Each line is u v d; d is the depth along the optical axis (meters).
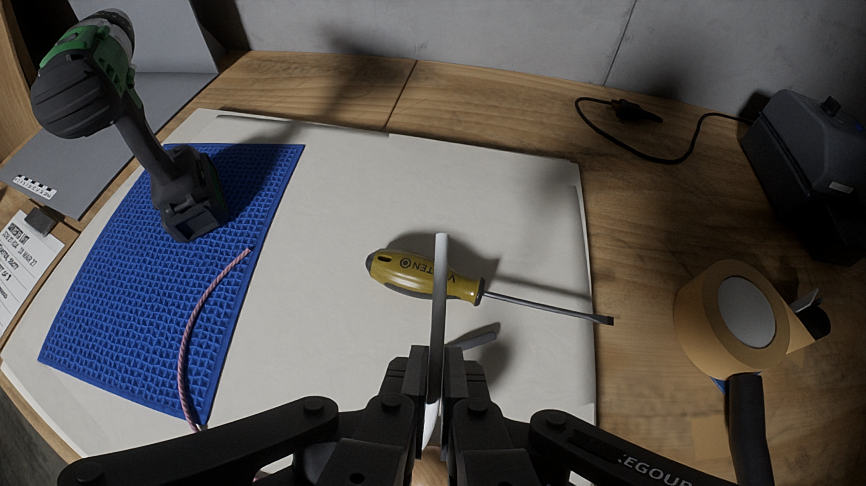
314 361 0.231
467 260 0.295
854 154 0.254
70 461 0.155
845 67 0.366
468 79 0.571
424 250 0.303
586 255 0.296
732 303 0.227
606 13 0.477
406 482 0.061
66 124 0.136
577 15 0.493
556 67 0.575
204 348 0.227
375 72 0.589
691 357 0.236
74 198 0.366
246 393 0.209
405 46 0.614
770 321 0.210
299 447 0.054
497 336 0.246
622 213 0.366
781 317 0.209
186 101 0.532
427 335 0.248
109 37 0.173
